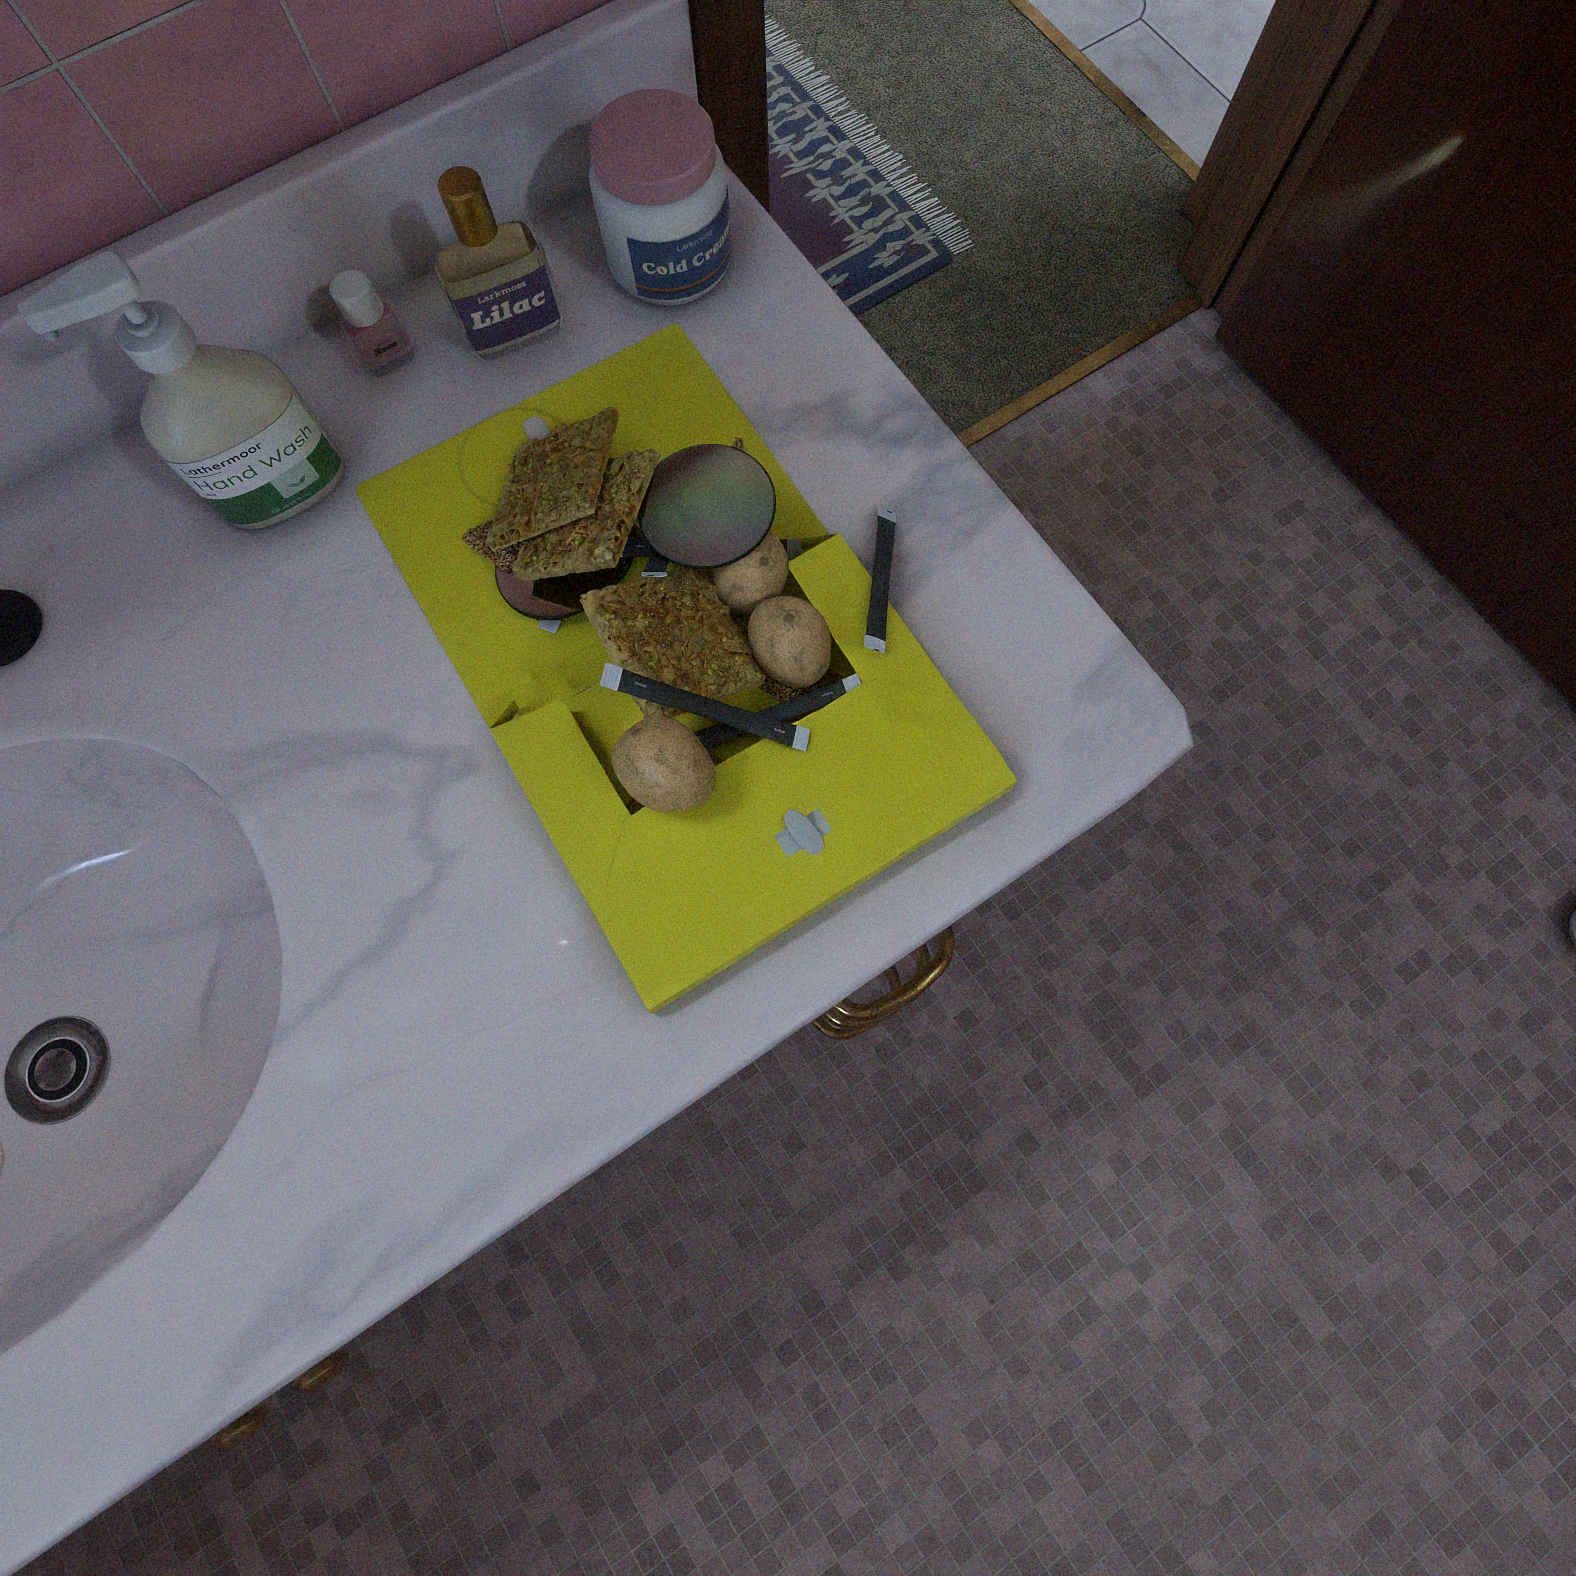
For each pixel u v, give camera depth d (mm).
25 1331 574
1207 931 1305
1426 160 1147
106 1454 448
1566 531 1248
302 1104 491
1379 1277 1183
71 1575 1110
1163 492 1498
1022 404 1543
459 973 509
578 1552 1111
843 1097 1250
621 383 612
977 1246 1198
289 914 519
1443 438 1323
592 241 646
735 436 600
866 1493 1125
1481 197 1118
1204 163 1562
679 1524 1118
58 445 592
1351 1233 1197
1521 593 1350
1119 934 1305
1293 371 1471
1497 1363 1155
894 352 1578
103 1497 443
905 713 520
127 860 664
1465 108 1083
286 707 553
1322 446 1502
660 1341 1172
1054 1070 1256
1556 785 1358
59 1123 627
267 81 519
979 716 547
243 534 585
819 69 1755
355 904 520
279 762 543
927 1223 1206
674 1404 1153
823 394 609
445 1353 1171
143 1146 620
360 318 571
